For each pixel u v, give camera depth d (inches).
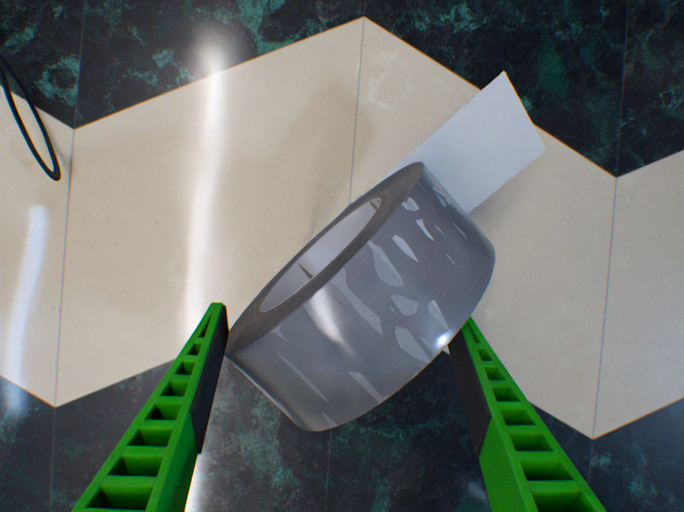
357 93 11.03
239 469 11.04
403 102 11.09
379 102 11.06
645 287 11.46
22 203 10.69
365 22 11.02
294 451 11.10
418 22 11.08
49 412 10.80
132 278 10.84
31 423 10.78
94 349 10.83
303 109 10.98
